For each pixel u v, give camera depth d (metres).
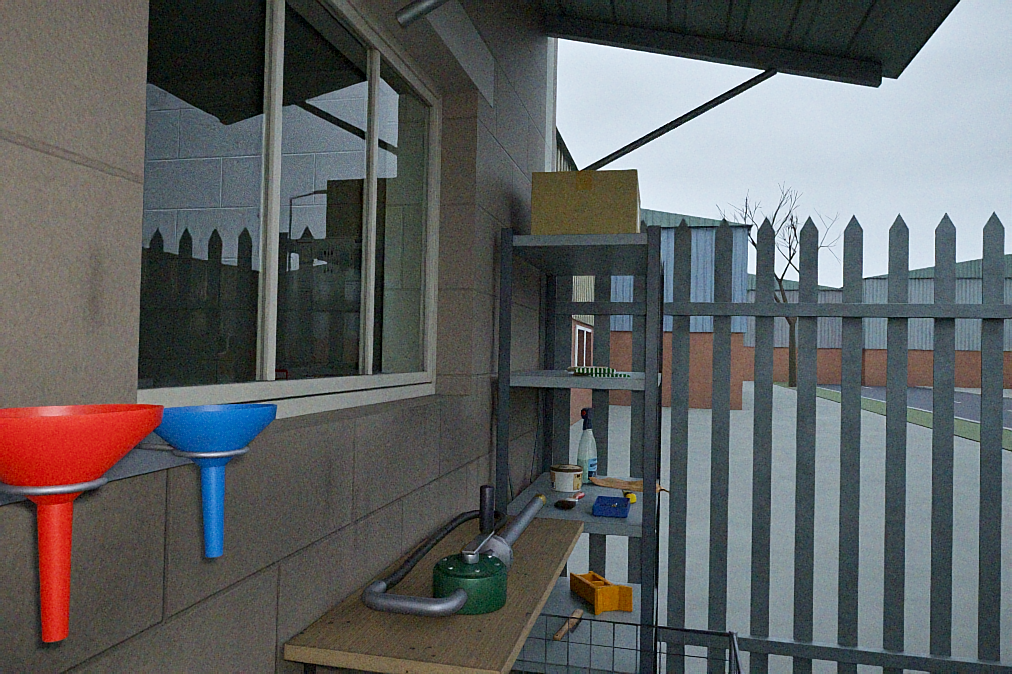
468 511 1.697
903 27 2.253
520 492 2.510
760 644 2.651
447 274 1.894
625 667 1.996
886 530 2.600
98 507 0.661
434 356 1.880
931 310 2.544
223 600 0.848
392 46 1.567
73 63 0.624
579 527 1.641
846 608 2.625
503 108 2.163
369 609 1.094
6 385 0.567
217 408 0.703
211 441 0.616
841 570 2.631
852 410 2.634
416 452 1.481
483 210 1.960
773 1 2.291
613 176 2.165
